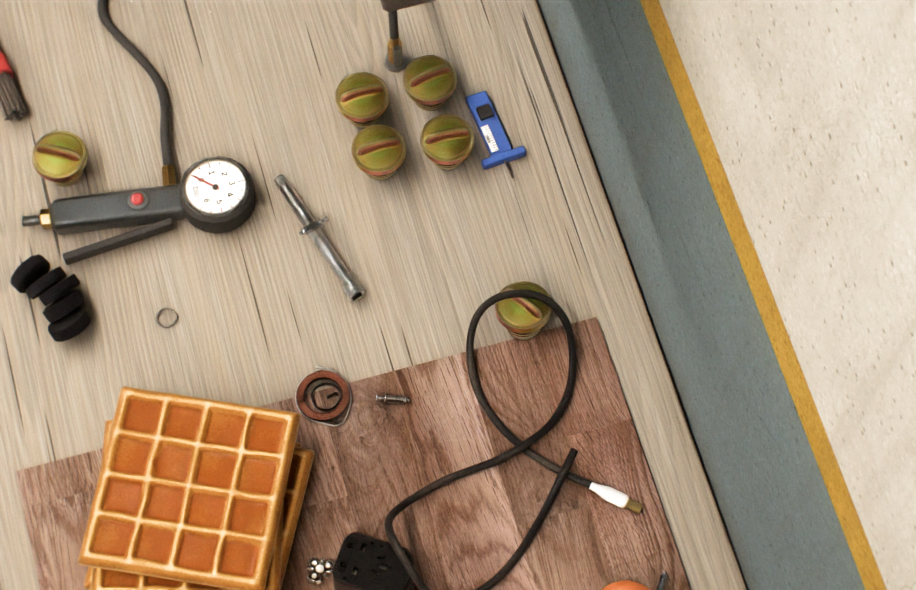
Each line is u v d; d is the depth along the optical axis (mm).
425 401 1753
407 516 1709
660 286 1723
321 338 1781
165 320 1788
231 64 1896
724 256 1471
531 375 1763
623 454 1733
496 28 1914
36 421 1748
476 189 1842
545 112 1876
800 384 1356
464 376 1762
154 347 1777
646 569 1691
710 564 1696
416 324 1787
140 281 1803
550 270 1809
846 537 1344
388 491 1719
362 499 1716
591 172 1850
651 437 1743
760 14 1221
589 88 1800
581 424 1744
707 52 1367
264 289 1800
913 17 972
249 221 1828
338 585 1644
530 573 1689
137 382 1763
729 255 1455
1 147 1859
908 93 1006
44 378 1764
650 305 1787
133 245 1818
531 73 1893
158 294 1798
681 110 1483
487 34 1911
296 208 1820
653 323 1795
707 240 1510
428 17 1918
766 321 1401
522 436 1739
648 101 1582
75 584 1684
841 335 1232
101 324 1786
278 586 1642
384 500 1715
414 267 1810
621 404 1752
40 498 1715
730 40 1302
